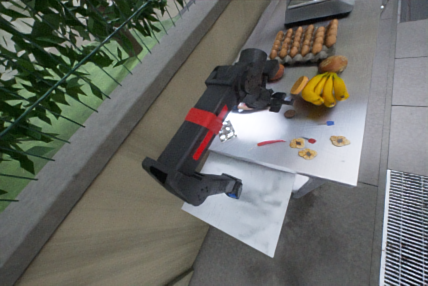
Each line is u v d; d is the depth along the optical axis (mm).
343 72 611
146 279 710
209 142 250
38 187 371
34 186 380
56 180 358
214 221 566
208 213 589
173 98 549
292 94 646
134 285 647
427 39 1438
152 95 459
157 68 473
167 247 792
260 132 609
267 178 576
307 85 576
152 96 460
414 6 1687
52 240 351
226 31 719
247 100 346
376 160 1110
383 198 996
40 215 315
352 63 618
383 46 1568
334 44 655
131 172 483
